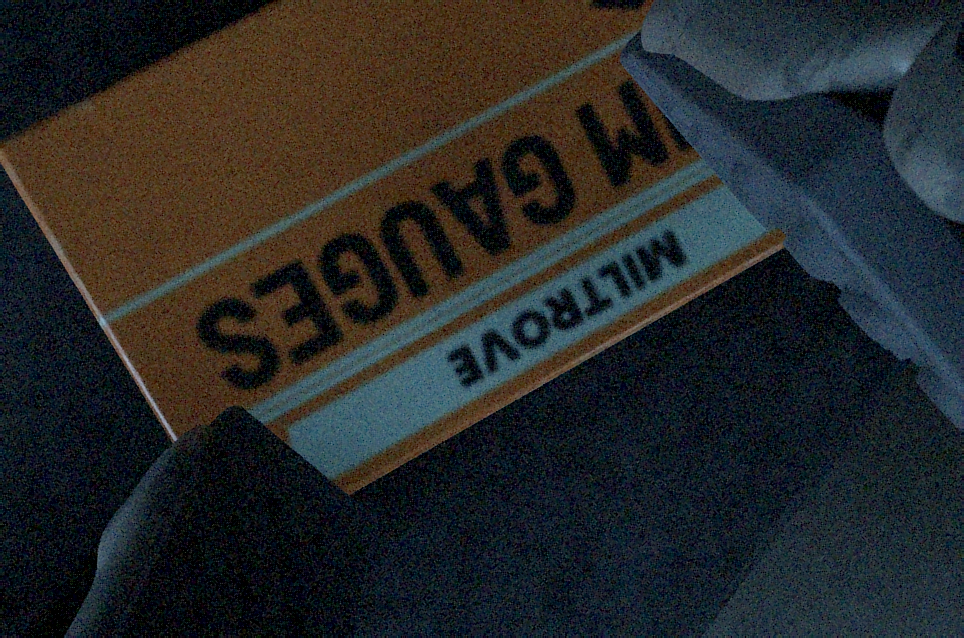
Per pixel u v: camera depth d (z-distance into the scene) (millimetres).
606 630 122
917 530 222
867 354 125
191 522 61
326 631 63
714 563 124
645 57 58
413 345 96
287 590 64
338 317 94
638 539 122
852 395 125
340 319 94
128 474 112
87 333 110
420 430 96
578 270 98
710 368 122
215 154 91
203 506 63
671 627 124
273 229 93
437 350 96
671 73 52
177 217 91
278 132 92
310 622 63
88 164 90
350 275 94
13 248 108
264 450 72
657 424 121
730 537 124
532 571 120
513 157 96
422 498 118
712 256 100
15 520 111
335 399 95
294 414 94
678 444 122
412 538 118
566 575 121
